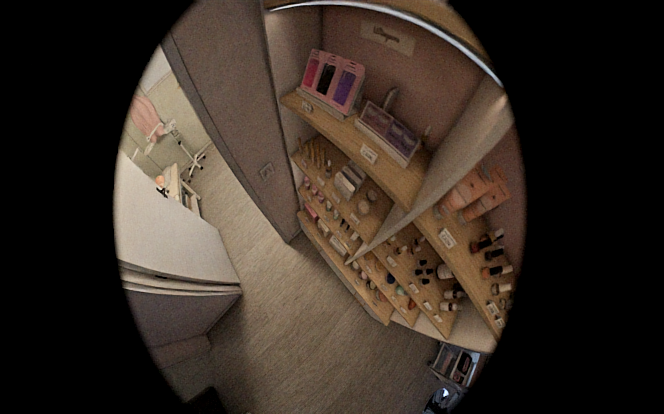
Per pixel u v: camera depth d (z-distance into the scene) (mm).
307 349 1180
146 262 375
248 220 1744
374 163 326
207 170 2116
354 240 823
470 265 217
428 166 335
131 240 312
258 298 1371
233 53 270
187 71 202
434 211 269
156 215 597
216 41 212
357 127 378
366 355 1141
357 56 363
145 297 320
